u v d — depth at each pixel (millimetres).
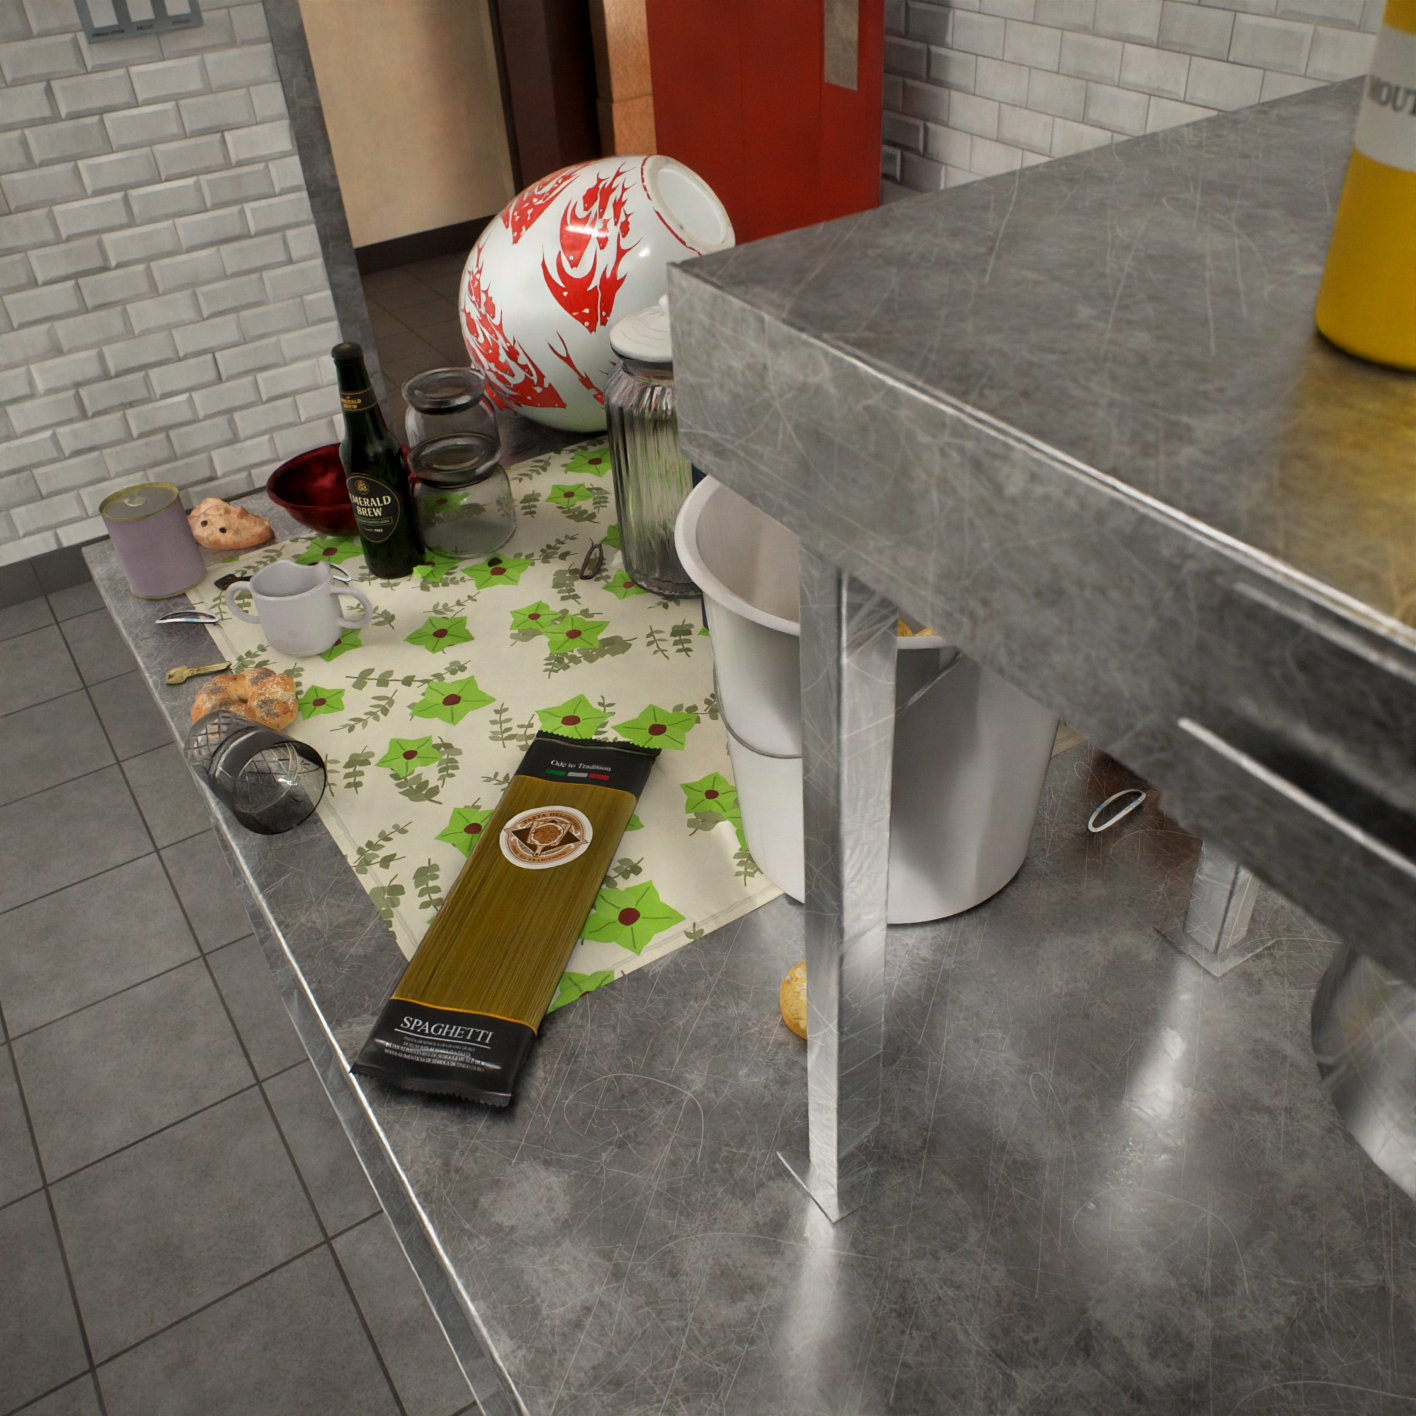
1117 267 434
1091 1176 756
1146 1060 816
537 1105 815
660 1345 693
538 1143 794
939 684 763
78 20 2548
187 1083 1943
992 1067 818
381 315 4347
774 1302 708
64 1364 1620
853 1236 735
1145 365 373
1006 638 375
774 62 2858
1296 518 304
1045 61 2477
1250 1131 773
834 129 2770
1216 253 439
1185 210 474
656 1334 698
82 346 2843
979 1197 749
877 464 397
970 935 904
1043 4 2432
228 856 1679
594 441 1530
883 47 2609
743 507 922
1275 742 300
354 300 3103
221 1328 1645
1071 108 2466
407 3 4294
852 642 518
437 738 1108
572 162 4869
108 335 2860
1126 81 2340
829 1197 751
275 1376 1594
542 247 1345
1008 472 347
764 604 976
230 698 1138
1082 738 1061
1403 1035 470
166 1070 1964
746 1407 666
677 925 926
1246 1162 757
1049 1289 705
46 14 2516
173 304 2900
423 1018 848
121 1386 1595
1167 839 966
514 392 1438
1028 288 424
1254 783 297
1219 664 306
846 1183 752
